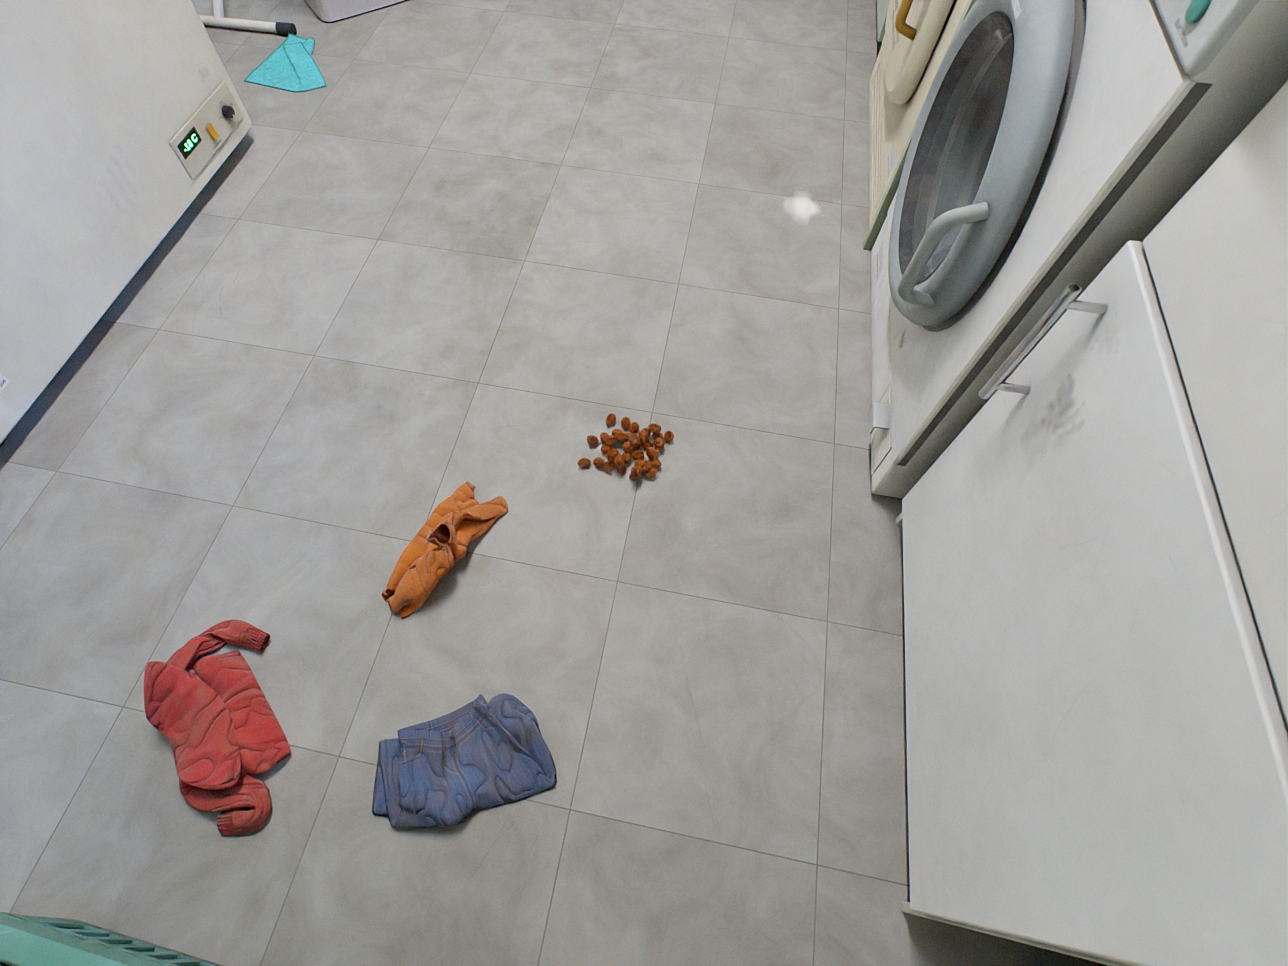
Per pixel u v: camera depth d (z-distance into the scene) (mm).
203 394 1231
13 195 1073
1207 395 478
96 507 1112
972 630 745
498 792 887
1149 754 465
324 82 1741
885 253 1294
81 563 1061
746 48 1846
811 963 807
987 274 784
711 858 863
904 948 816
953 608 801
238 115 1522
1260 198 463
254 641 980
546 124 1658
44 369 1175
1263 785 379
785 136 1643
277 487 1134
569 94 1725
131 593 1037
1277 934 355
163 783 902
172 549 1075
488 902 836
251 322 1321
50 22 1083
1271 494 414
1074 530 593
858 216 1495
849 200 1523
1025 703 620
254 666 982
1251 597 415
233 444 1177
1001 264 788
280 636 1005
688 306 1351
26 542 1079
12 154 1061
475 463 1161
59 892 839
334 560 1068
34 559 1064
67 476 1141
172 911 829
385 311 1338
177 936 816
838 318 1339
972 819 675
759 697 966
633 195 1523
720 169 1574
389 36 1862
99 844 865
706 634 1012
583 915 830
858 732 942
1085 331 630
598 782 907
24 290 1117
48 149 1115
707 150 1611
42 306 1152
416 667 984
